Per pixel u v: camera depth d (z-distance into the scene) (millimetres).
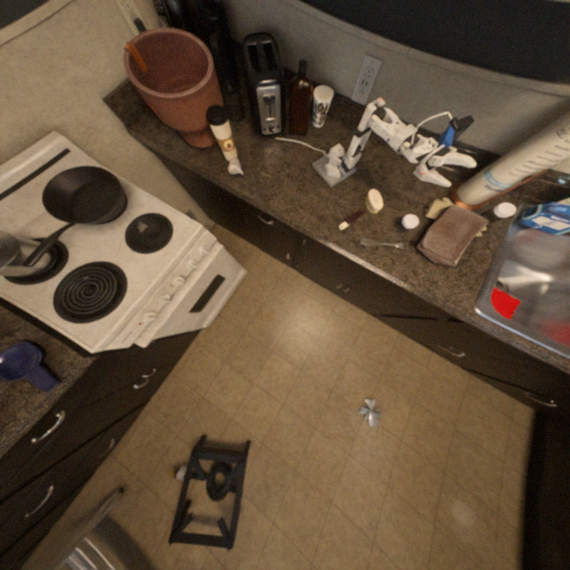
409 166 760
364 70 651
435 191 730
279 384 1368
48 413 612
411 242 676
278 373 1387
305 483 1232
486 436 1308
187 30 718
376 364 1405
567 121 485
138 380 964
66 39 626
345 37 622
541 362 664
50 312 612
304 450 1272
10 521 793
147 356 904
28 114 628
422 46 565
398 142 468
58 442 732
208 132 731
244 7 710
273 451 1270
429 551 1178
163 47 653
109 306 654
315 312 1501
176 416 1320
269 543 1173
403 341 1448
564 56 500
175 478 1241
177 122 642
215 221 1549
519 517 1225
